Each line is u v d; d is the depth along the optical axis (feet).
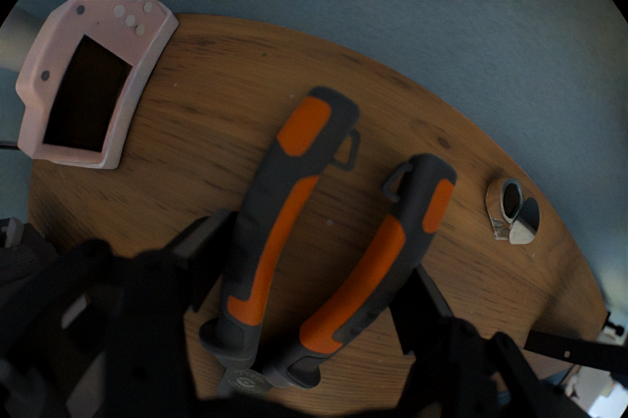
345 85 0.284
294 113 0.209
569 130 0.196
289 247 0.307
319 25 0.339
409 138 0.298
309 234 0.306
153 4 0.166
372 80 0.285
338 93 0.194
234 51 0.267
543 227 0.337
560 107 0.178
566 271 0.369
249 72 0.274
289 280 0.312
